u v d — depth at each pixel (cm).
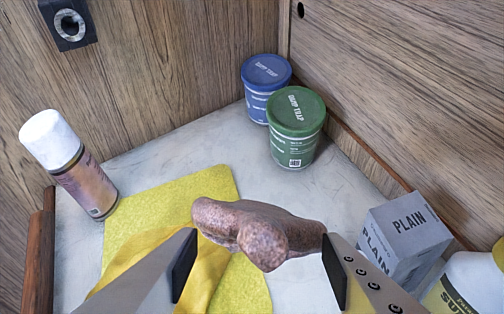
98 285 34.2
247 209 12.4
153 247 37.1
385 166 41.8
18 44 36.3
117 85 45.7
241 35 54.2
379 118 40.6
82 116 45.0
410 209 29.6
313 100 46.2
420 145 35.6
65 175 35.8
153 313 8.0
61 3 33.0
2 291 52.9
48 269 36.8
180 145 53.0
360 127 44.9
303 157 45.6
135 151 52.3
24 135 32.3
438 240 27.2
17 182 44.6
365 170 46.1
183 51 49.2
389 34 35.0
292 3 51.8
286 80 50.2
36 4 35.3
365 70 40.4
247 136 53.9
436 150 33.8
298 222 12.0
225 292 34.9
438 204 35.7
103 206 41.2
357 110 44.4
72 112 43.9
